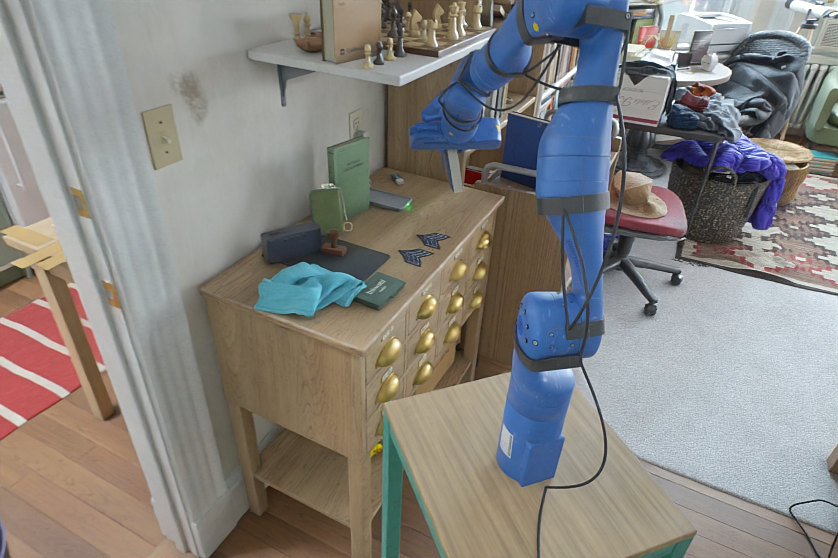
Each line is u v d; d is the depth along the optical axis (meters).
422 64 1.167
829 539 1.748
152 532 1.674
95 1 0.884
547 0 0.665
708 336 2.555
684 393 2.242
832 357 2.468
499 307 1.998
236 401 1.449
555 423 0.812
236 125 1.254
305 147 1.507
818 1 4.142
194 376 1.340
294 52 1.210
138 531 1.676
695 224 3.225
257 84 1.277
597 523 0.830
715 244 3.275
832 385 2.319
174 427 1.331
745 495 1.858
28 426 1.987
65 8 0.849
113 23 0.917
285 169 1.456
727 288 2.895
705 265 3.074
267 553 1.633
